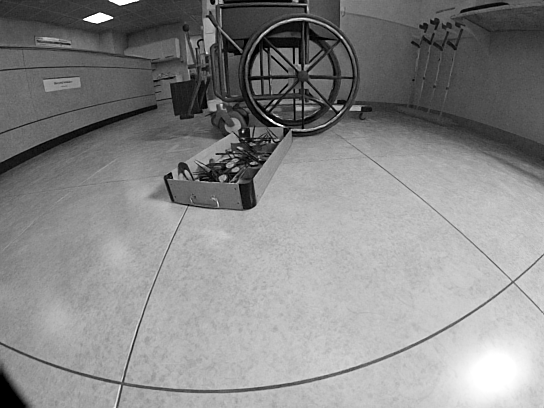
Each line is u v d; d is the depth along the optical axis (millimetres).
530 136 914
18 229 272
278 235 369
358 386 148
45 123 1167
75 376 97
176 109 837
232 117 915
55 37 2131
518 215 383
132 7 2922
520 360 121
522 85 893
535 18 548
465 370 138
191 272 280
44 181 562
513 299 199
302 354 184
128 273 256
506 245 301
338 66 1096
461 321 194
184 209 435
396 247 334
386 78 1937
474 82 1292
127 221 378
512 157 839
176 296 238
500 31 911
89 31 3123
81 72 1596
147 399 111
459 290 238
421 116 1731
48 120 1204
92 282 222
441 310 215
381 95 2019
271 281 277
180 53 5239
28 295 150
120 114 2578
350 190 520
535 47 714
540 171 668
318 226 393
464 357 152
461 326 188
